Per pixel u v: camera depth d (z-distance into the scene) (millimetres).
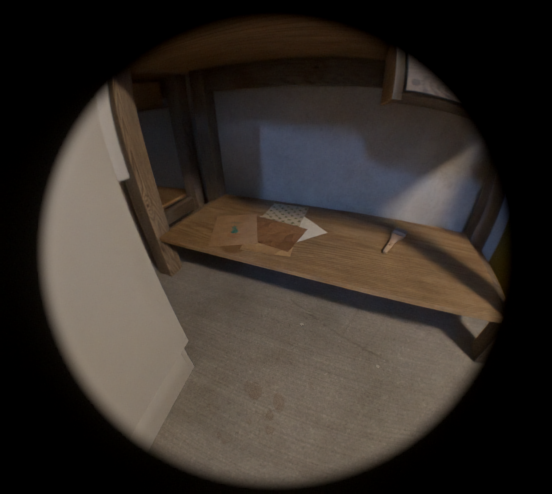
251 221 946
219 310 814
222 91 959
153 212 800
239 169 1173
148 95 872
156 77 879
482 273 637
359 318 775
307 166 1026
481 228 763
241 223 935
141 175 711
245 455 441
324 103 843
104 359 319
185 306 830
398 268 673
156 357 455
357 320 768
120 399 352
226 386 584
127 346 370
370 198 998
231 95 957
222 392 569
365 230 876
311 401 548
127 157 652
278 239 819
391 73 396
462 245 780
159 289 444
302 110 891
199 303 843
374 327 740
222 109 1012
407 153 830
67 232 244
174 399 538
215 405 540
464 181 790
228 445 459
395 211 985
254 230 877
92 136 250
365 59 632
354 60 647
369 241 807
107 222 305
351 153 919
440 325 727
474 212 800
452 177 804
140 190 723
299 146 986
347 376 602
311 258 723
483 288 579
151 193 771
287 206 1081
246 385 587
